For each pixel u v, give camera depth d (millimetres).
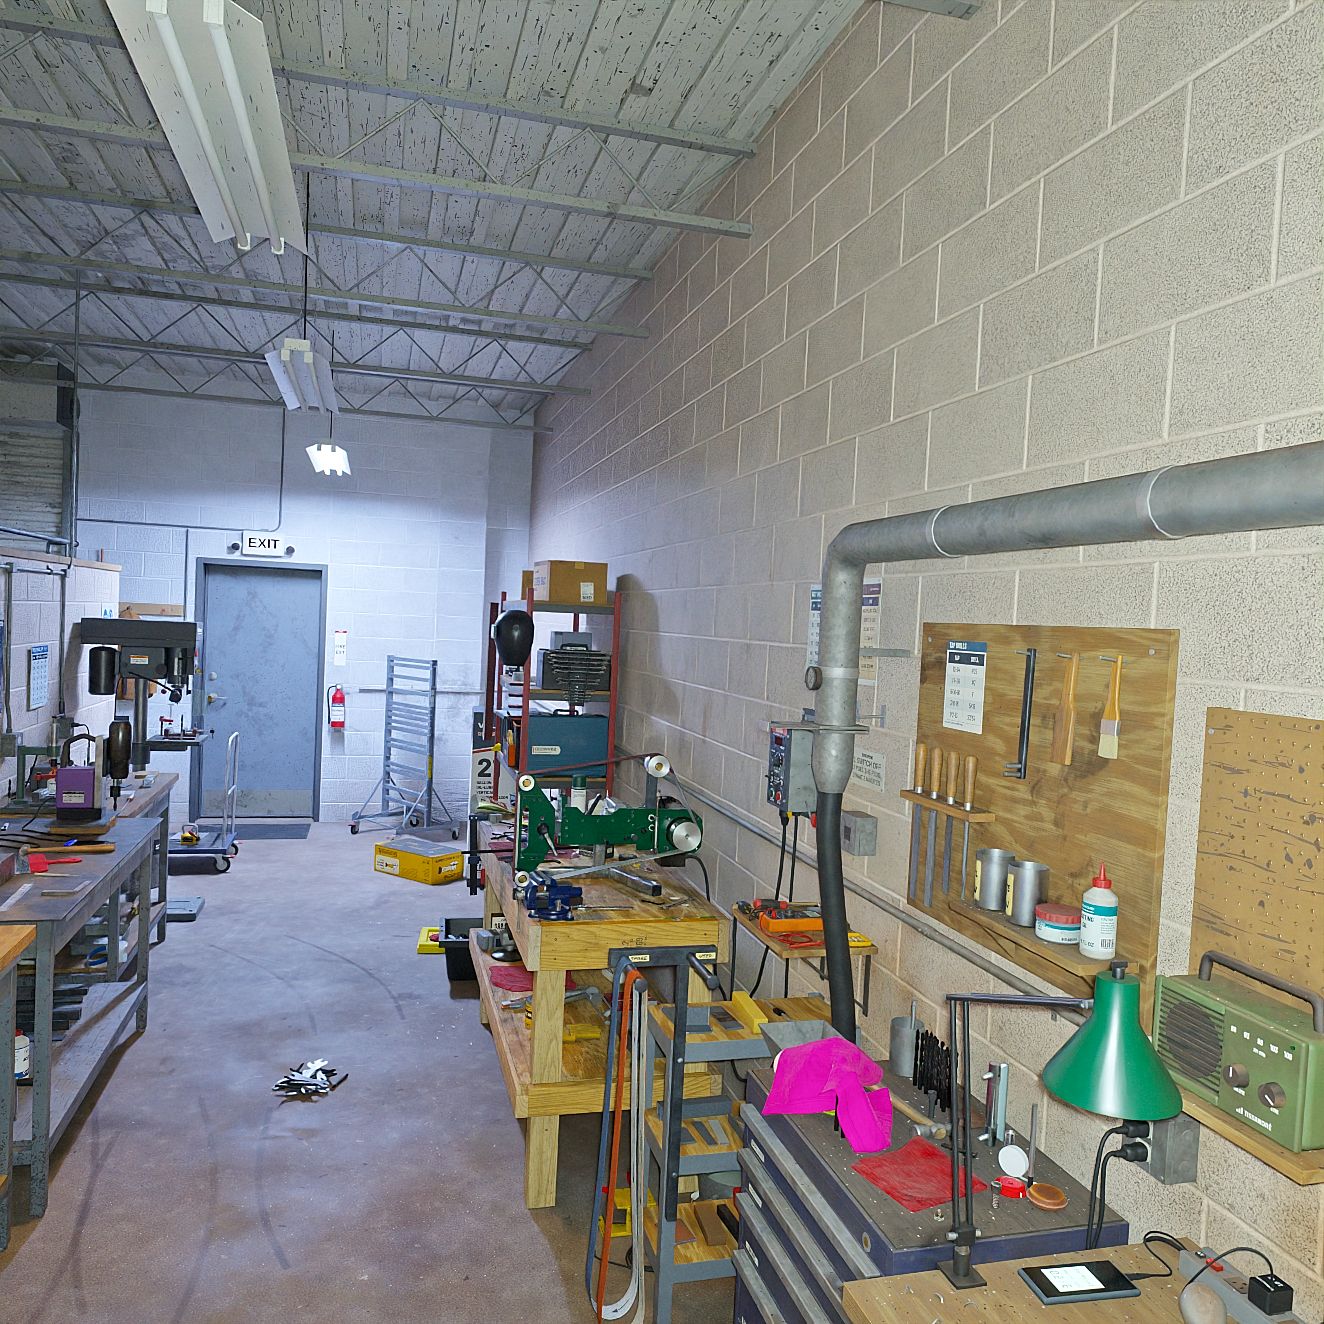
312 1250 2975
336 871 7224
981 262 2369
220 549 8525
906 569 2654
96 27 3268
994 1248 1709
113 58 3544
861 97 3010
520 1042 3516
